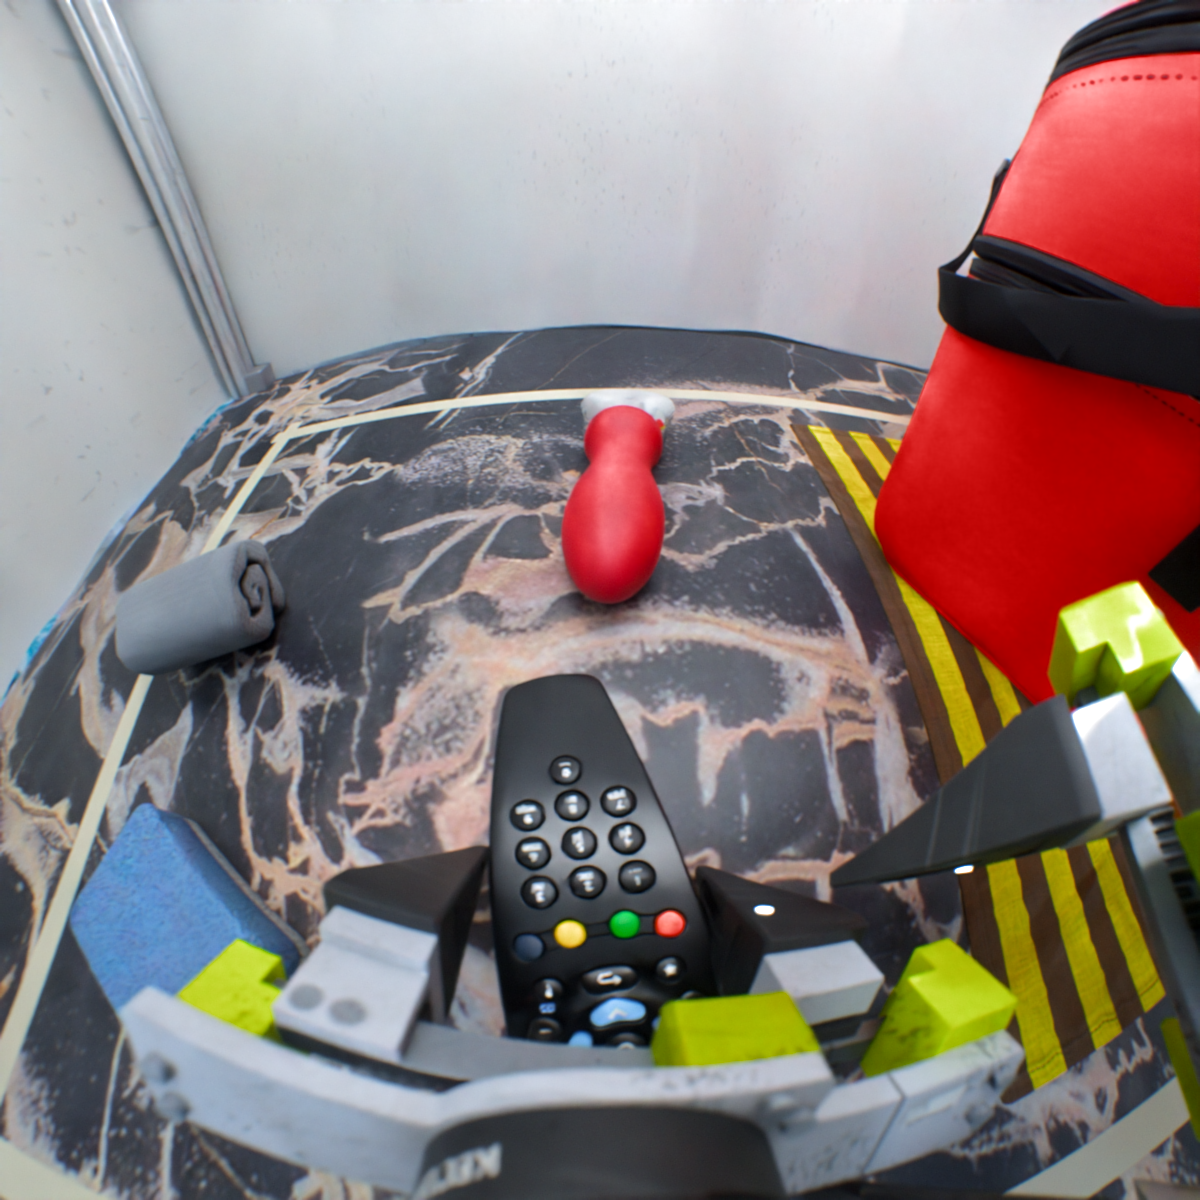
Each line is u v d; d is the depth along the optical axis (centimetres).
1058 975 8.3
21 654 15.4
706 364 36.8
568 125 25.2
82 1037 5.7
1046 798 5.0
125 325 21.1
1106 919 9.1
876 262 34.5
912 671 17.8
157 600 13.1
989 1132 5.6
